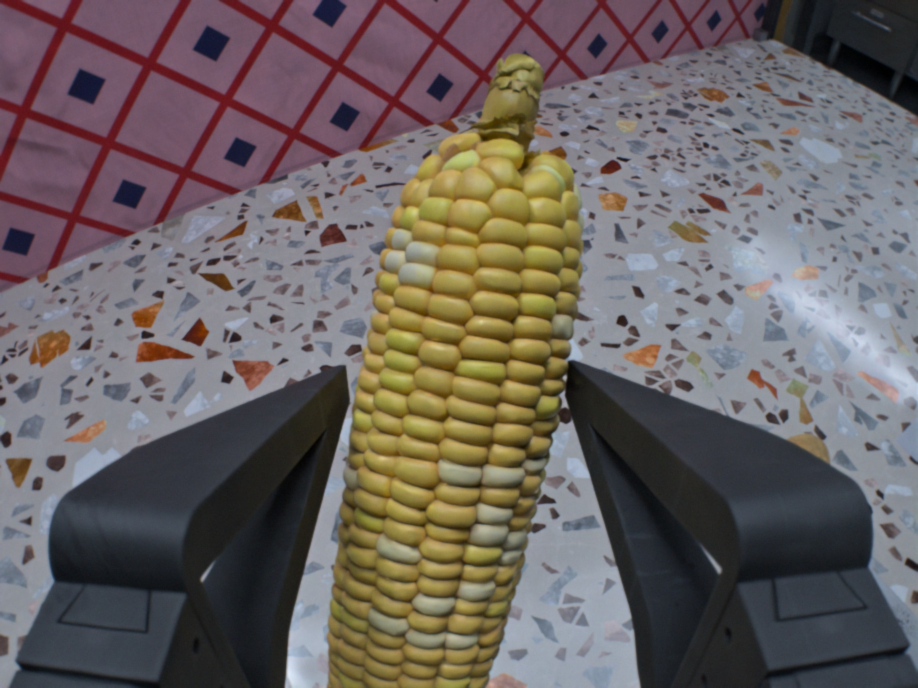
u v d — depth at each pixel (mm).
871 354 512
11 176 525
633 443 104
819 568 71
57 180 556
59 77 495
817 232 624
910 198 672
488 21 707
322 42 620
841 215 645
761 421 470
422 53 692
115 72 523
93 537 70
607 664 358
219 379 508
